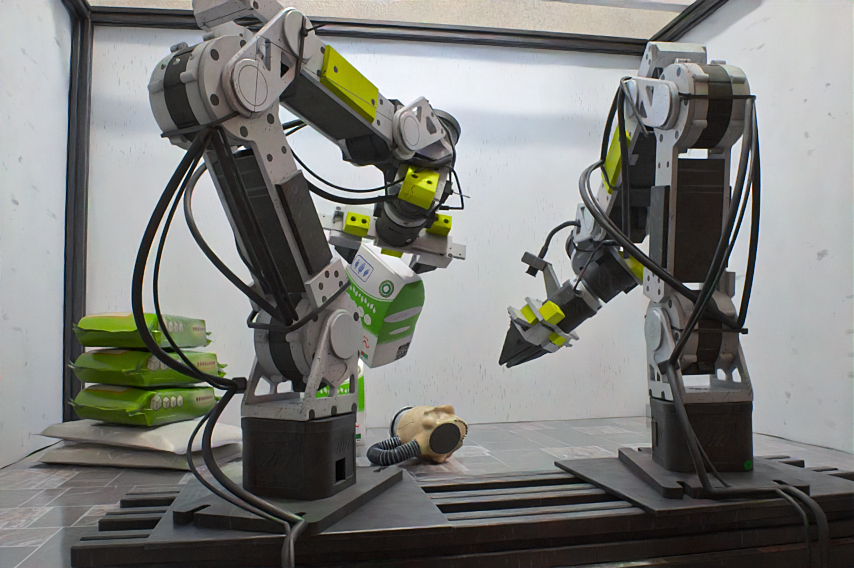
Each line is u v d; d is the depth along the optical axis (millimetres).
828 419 1069
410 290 935
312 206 598
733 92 649
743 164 593
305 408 576
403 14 1595
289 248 590
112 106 1367
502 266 1492
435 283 1457
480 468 978
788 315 1158
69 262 1302
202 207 1383
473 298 1473
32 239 1145
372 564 535
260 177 566
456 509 625
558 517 566
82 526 694
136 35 1386
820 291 1087
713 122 655
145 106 1380
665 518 580
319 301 597
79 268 1304
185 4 1502
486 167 1499
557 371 1493
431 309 1451
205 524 530
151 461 991
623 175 777
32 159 1141
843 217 1032
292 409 582
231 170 520
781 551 585
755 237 647
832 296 1061
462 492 662
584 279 939
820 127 1083
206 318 1369
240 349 1382
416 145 745
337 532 514
